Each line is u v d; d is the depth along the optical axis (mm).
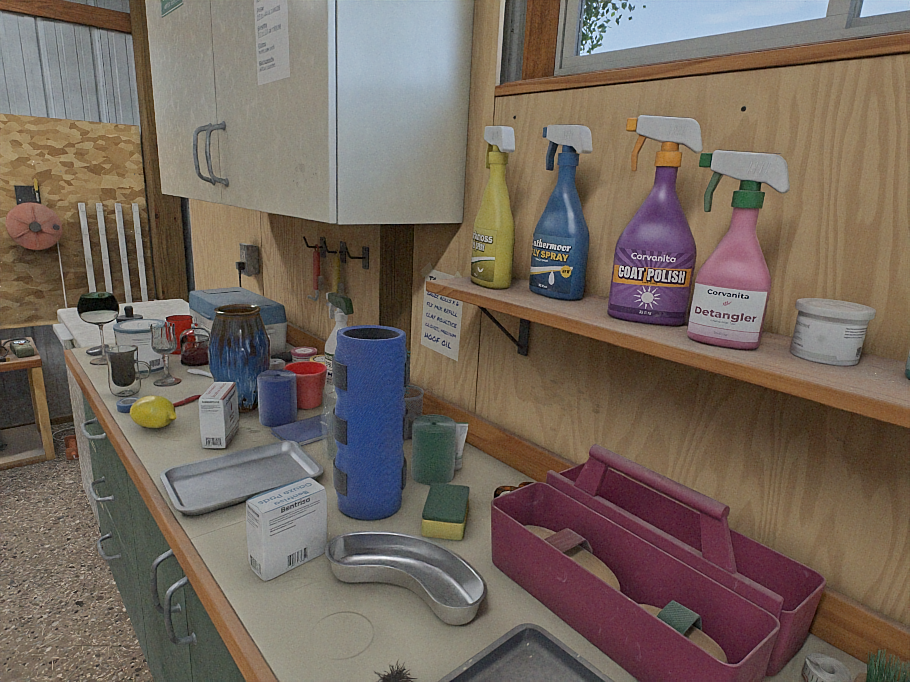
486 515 1014
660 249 754
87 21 2866
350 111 998
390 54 1020
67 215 2988
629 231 774
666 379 908
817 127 704
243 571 842
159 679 1423
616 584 781
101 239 3071
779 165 627
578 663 683
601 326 762
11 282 2905
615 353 974
